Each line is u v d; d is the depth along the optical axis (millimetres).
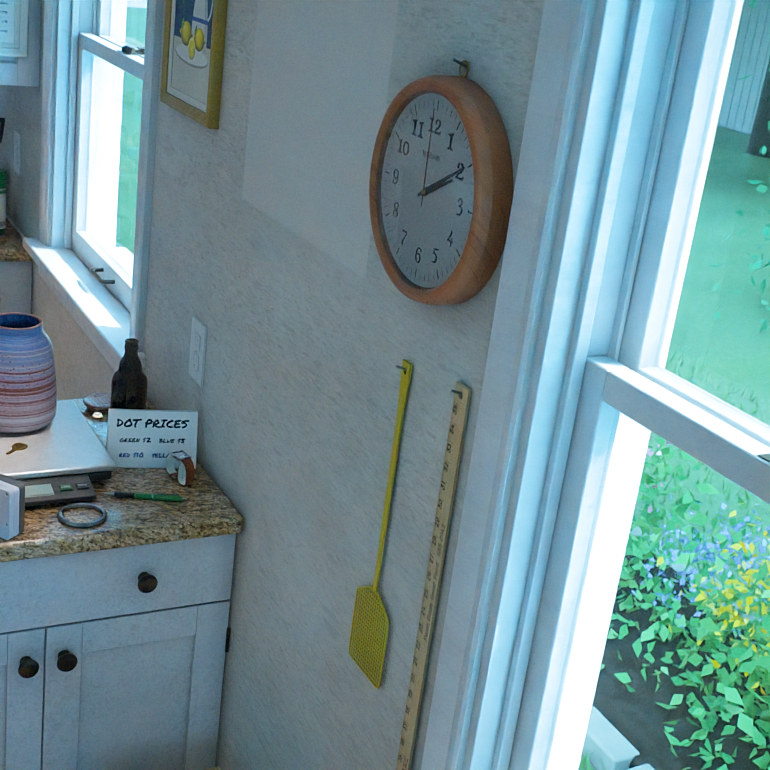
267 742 2084
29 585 1997
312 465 1854
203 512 2105
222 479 2205
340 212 1720
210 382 2232
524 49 1307
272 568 2019
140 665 2162
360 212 1666
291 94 1844
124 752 2216
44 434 2233
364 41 1628
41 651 2052
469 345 1439
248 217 2024
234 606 2188
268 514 2021
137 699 2186
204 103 2147
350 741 1791
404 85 1540
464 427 1451
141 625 2123
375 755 1721
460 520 1480
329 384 1785
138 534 2026
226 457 2181
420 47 1499
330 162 1739
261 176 1965
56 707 2106
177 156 2322
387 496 1627
